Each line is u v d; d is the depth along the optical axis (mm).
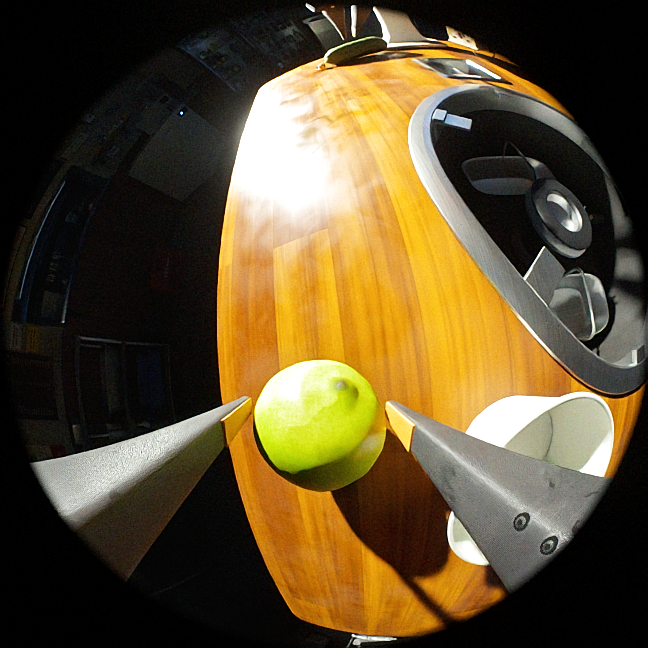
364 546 110
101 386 949
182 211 1819
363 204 142
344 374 92
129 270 1355
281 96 232
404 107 133
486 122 141
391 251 131
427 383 114
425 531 95
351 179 149
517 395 88
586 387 61
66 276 1876
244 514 1044
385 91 145
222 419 66
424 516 98
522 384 88
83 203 1837
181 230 1723
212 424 60
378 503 113
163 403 1241
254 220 189
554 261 81
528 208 139
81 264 881
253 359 168
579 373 65
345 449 71
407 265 126
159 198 1601
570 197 95
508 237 223
